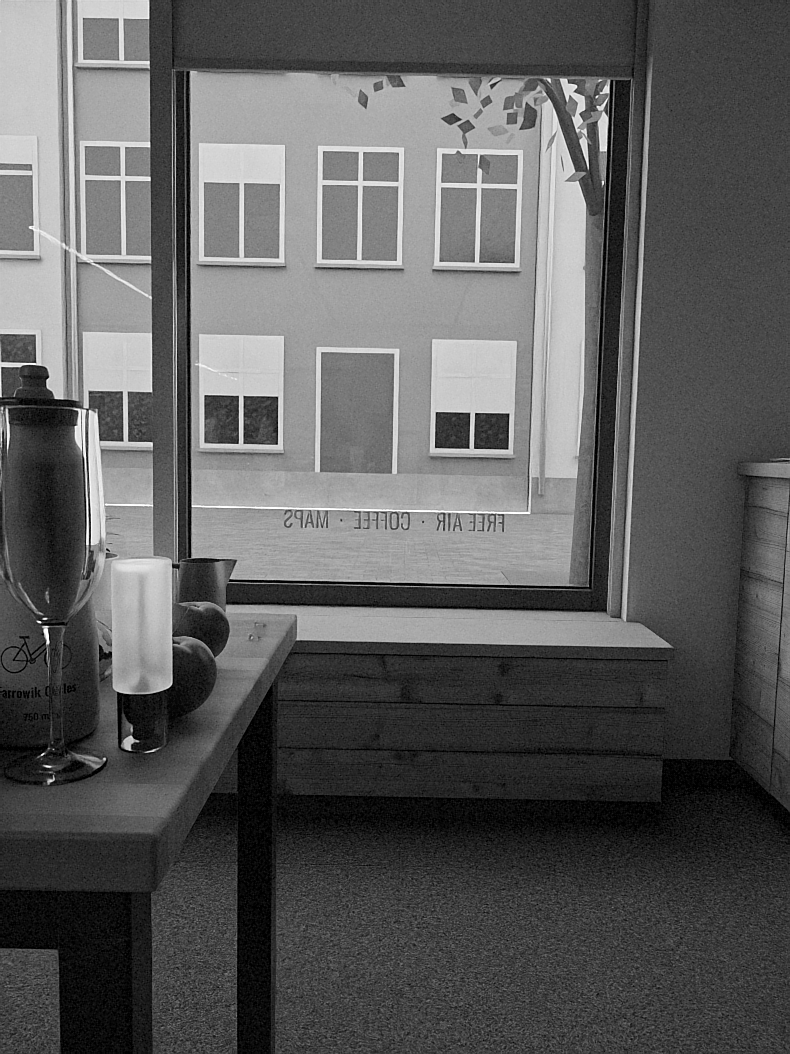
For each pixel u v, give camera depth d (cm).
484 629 218.5
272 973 98.1
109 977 45.0
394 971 150.3
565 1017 139.1
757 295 223.8
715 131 219.7
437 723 205.7
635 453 227.9
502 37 224.4
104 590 213.4
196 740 55.7
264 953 96.6
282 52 224.9
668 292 223.7
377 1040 132.7
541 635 212.8
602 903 174.5
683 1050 131.9
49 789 47.4
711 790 234.4
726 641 232.9
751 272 223.2
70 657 53.7
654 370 225.7
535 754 206.4
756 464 213.7
